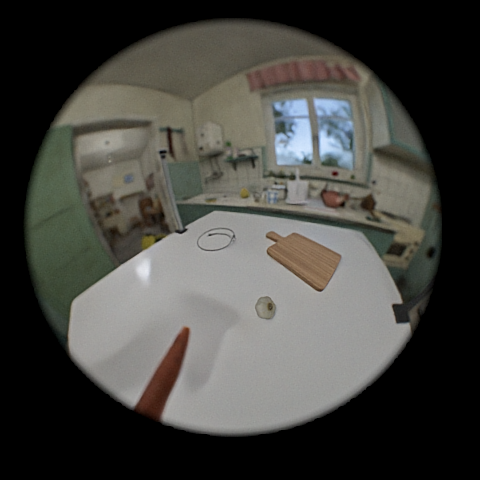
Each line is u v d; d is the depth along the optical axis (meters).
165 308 0.199
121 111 0.383
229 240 0.463
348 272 0.208
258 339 0.137
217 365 0.096
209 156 1.248
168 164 1.119
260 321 0.170
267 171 1.092
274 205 0.700
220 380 0.070
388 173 0.319
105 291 0.197
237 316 0.187
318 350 0.084
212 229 0.564
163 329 0.150
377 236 0.320
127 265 0.336
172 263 0.355
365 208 0.491
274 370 0.078
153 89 0.485
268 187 0.822
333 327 0.109
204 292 0.249
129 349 0.081
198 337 0.145
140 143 1.794
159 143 0.913
